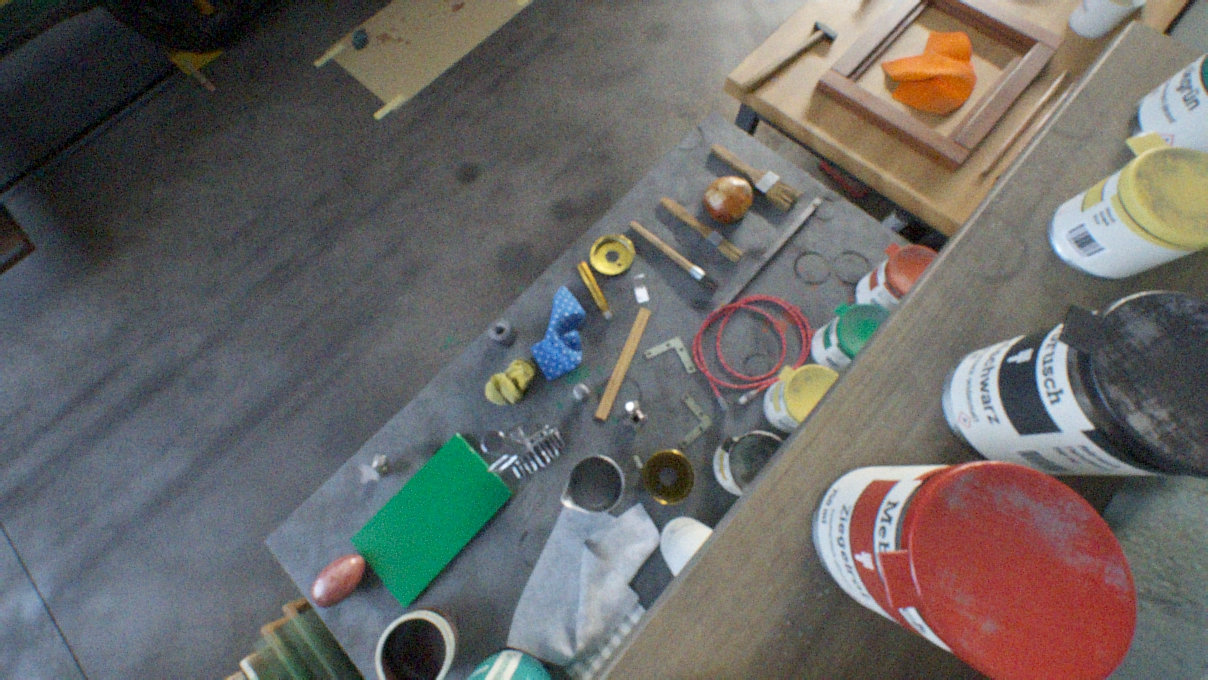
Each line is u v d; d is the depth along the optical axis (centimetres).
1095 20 102.2
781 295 90.0
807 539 33.5
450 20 237.1
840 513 30.2
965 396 33.6
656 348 87.7
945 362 36.9
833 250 92.3
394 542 78.4
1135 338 24.9
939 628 21.2
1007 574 21.8
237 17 225.1
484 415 85.7
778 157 99.6
